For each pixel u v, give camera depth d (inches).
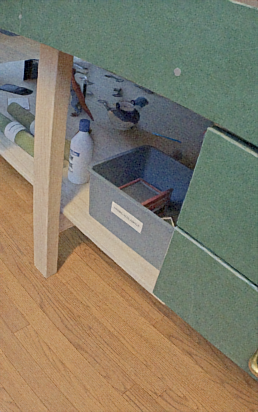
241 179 13.63
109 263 45.84
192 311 18.58
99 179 32.87
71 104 55.50
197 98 13.66
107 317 39.08
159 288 19.99
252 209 13.73
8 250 44.23
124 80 77.30
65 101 28.73
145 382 33.24
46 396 30.08
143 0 13.52
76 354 34.55
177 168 38.17
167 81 14.41
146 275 32.20
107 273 44.41
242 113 12.45
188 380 34.06
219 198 14.77
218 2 11.22
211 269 16.52
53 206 35.46
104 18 15.52
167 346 37.22
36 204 36.38
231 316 16.56
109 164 36.17
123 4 14.37
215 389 33.49
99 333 37.18
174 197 39.80
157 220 29.45
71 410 29.42
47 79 27.26
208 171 14.70
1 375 30.75
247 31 10.94
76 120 55.66
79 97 54.81
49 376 31.89
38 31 19.66
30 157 44.59
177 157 49.67
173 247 17.94
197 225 16.23
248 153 12.98
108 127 55.48
